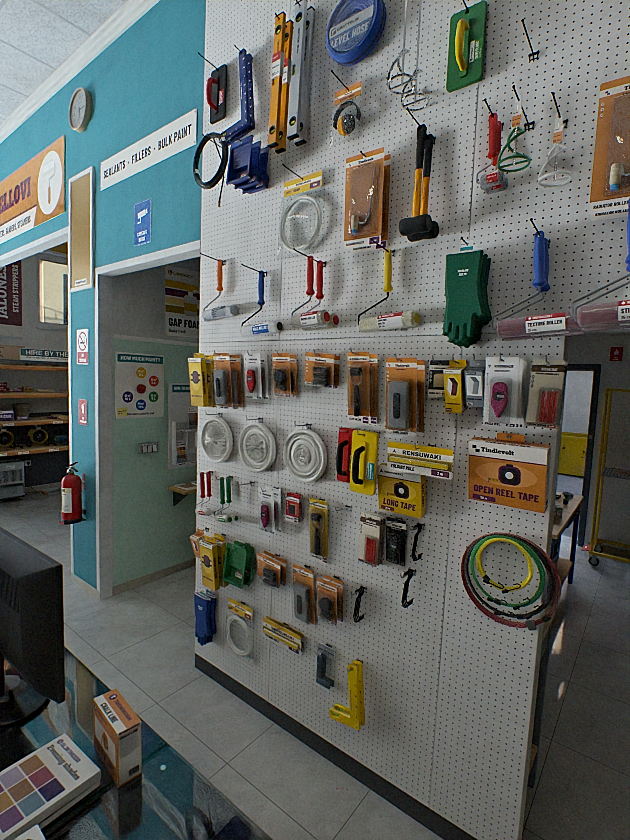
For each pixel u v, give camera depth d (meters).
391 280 1.762
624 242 1.308
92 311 3.392
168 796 0.860
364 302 1.879
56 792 0.807
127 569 3.707
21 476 6.077
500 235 1.526
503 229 1.519
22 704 1.044
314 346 2.058
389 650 1.880
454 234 1.626
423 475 1.689
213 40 2.398
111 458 3.512
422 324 1.721
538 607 1.464
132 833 0.785
